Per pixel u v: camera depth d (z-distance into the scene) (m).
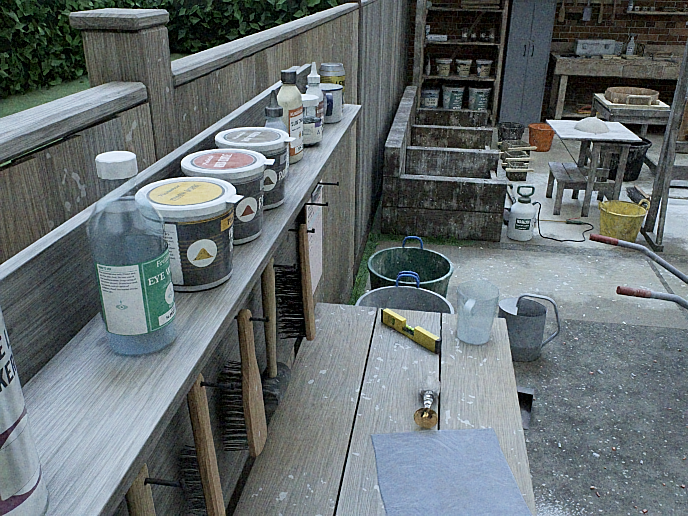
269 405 1.275
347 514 1.194
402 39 6.788
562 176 4.997
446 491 1.248
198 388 0.849
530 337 3.111
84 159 0.801
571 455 2.565
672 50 7.601
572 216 5.051
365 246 4.450
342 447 1.361
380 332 1.792
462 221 4.530
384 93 5.081
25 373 0.546
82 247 0.621
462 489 1.254
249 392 1.044
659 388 2.984
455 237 4.589
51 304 0.577
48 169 0.739
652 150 6.944
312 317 1.437
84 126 0.801
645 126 6.131
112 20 0.915
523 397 2.881
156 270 0.561
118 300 0.556
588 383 3.014
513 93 7.720
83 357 0.583
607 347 3.304
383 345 1.730
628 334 3.423
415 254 3.313
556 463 2.522
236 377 1.095
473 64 8.052
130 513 0.703
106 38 0.937
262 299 1.220
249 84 1.484
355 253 3.853
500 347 1.728
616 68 7.172
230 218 0.698
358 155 3.685
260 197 0.820
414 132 5.941
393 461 1.323
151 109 0.978
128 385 0.545
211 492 0.921
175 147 1.076
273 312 1.234
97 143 0.838
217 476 0.931
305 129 1.247
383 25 4.593
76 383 0.547
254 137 0.923
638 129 7.858
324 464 1.313
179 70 1.079
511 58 7.556
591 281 3.999
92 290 0.646
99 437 0.485
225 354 1.101
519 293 3.839
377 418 1.450
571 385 2.998
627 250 4.449
